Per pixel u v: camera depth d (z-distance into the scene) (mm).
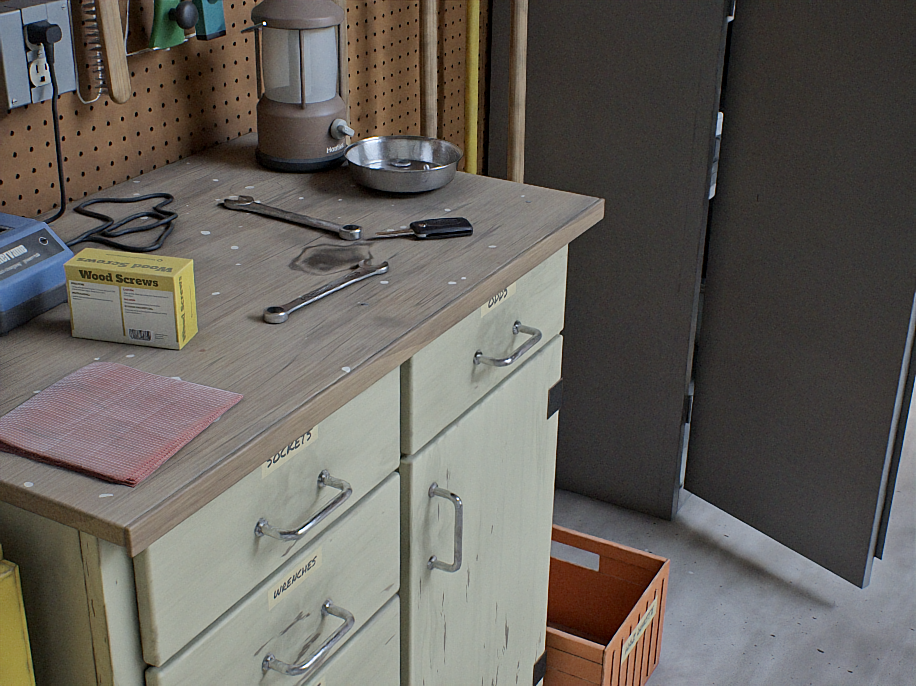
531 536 1760
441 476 1472
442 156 1715
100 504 992
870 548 2298
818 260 2222
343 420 1253
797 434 2357
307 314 1313
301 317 1306
